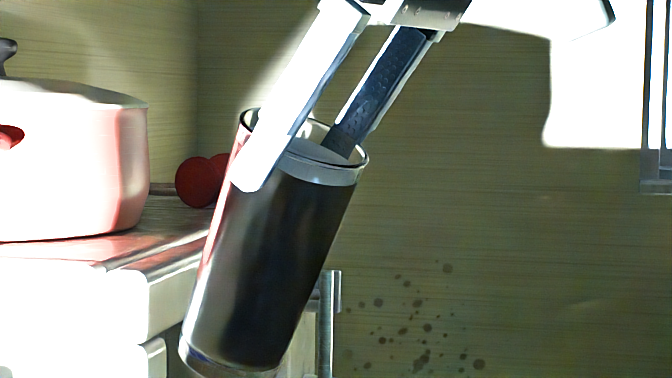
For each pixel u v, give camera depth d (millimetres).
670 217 1932
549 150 1963
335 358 2064
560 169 1961
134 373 690
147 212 999
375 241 2033
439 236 2010
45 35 1485
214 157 1096
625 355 1964
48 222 794
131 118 848
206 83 2071
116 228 845
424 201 2011
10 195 776
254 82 2053
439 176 2002
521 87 1963
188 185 1038
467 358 2017
